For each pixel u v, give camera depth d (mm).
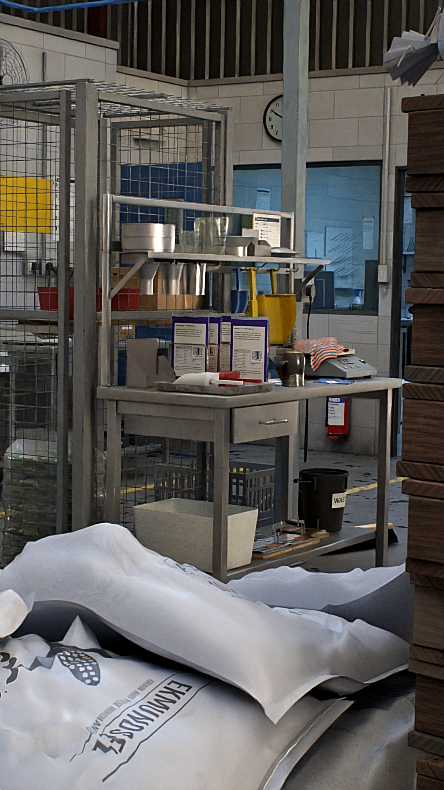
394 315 9980
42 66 8519
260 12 14494
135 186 9930
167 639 2517
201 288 5214
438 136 2235
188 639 2491
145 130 10288
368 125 9984
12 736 2343
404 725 2580
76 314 5031
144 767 2289
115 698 2443
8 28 8252
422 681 2366
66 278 5074
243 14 14608
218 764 2343
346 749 2516
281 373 5190
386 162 9891
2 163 8279
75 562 2688
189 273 5197
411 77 2578
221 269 5558
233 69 14715
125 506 7687
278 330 5925
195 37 14995
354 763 2490
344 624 2772
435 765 2299
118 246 5045
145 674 2529
